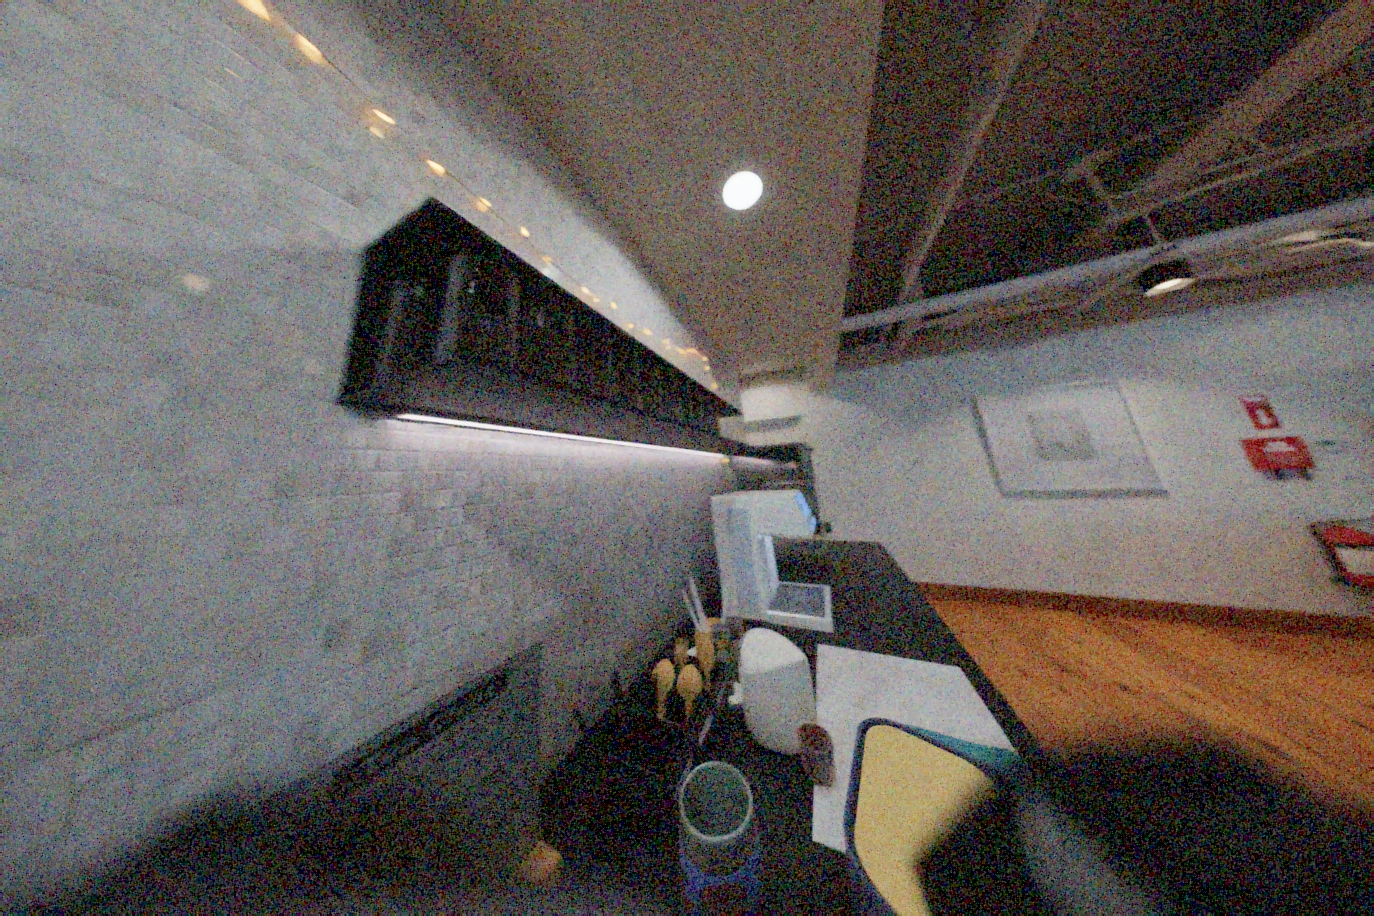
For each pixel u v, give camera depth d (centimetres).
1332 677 132.9
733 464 160.8
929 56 113.1
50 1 20.8
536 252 58.0
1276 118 140.4
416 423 35.7
